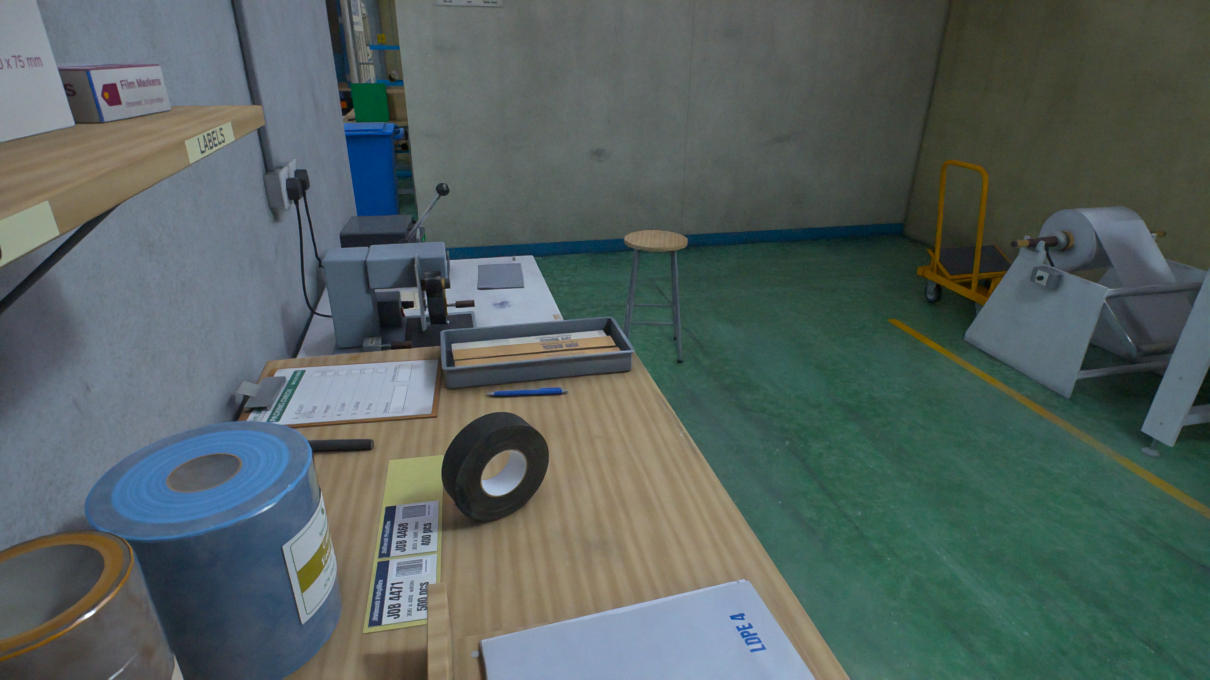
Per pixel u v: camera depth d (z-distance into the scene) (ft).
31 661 1.140
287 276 5.417
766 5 15.002
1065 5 13.115
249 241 4.461
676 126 15.673
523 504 2.933
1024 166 14.370
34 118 1.357
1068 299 9.815
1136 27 11.842
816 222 17.635
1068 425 9.279
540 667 2.115
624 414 3.689
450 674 1.925
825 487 7.932
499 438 2.717
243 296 4.222
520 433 2.777
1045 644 5.894
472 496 2.736
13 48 1.307
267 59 5.424
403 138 19.949
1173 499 7.796
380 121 19.364
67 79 1.504
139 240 2.862
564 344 4.287
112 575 1.283
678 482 3.128
